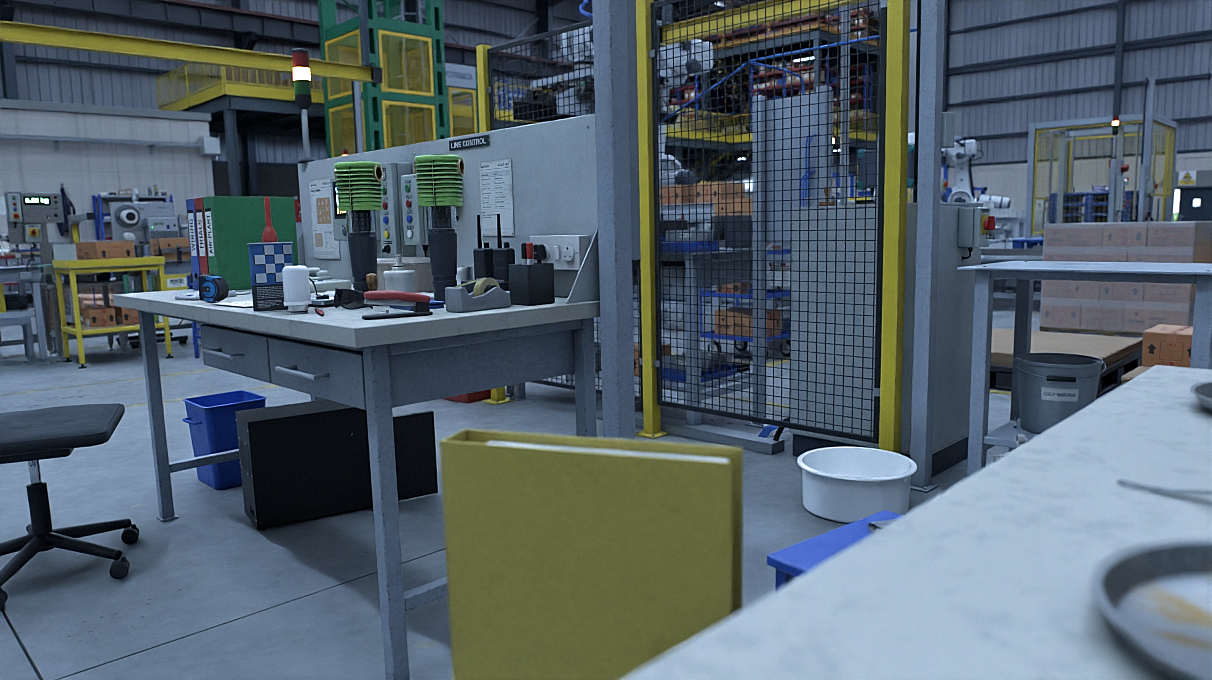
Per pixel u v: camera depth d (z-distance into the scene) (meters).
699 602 0.720
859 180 3.644
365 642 1.968
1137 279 2.477
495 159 2.300
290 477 2.760
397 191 2.573
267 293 1.941
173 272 7.300
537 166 2.178
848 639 0.448
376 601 2.190
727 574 0.707
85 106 13.843
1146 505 0.642
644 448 0.768
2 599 2.153
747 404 4.521
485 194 2.346
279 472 2.737
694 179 9.934
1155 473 0.722
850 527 1.401
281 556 2.511
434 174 1.981
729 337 5.997
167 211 7.770
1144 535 0.581
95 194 14.100
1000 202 17.577
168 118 14.825
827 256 3.257
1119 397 1.035
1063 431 0.876
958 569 0.534
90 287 9.242
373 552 2.530
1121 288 6.028
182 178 15.093
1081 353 4.644
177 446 3.873
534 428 4.084
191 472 3.435
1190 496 0.660
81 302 8.812
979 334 2.831
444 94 20.465
